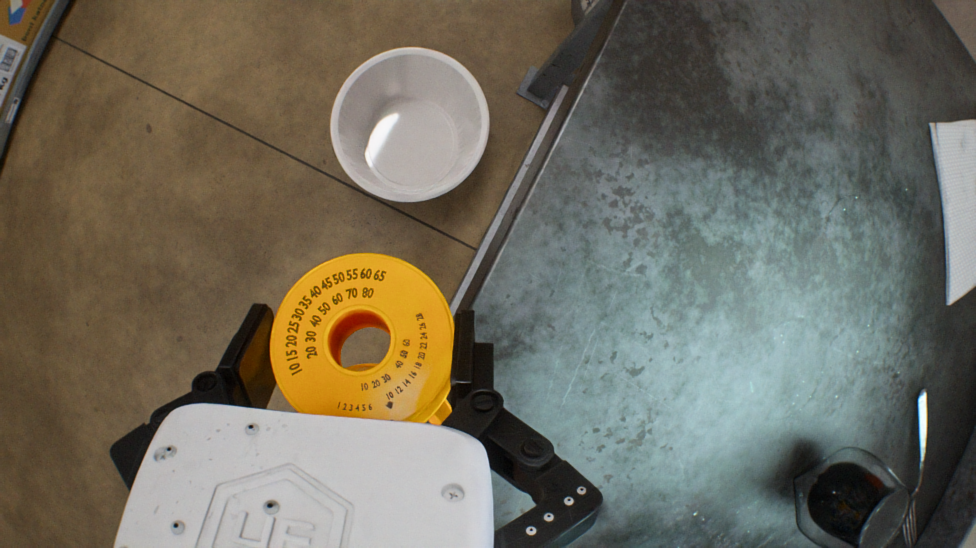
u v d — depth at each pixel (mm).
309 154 1122
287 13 1086
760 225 307
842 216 318
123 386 1083
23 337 1018
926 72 330
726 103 298
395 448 125
